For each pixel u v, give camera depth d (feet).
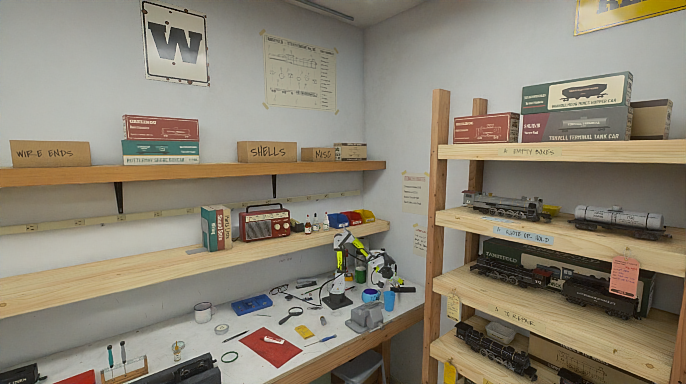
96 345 4.702
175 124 4.749
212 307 5.401
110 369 4.183
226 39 5.589
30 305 3.579
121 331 5.018
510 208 4.188
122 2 4.605
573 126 3.441
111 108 4.649
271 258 6.616
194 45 5.259
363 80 7.752
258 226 5.674
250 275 6.348
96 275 4.137
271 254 5.494
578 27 4.303
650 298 3.762
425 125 6.429
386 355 7.052
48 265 4.380
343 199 7.729
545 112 3.641
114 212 4.801
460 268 5.252
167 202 5.251
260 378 4.021
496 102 5.267
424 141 6.480
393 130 7.127
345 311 5.723
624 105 3.105
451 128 5.968
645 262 2.911
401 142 6.969
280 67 6.300
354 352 4.961
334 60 7.127
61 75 4.268
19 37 3.984
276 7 6.124
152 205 5.116
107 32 4.531
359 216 7.191
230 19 5.598
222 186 5.808
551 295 4.261
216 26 5.461
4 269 4.108
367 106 7.735
